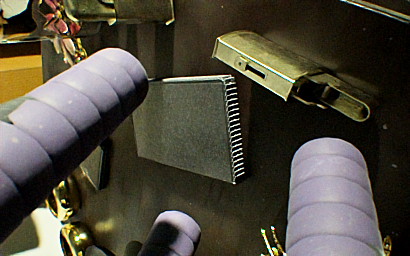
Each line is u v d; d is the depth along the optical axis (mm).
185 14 209
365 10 130
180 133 229
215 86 191
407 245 139
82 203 455
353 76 139
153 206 302
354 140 146
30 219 633
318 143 61
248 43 146
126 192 339
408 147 130
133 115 273
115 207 370
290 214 53
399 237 141
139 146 278
